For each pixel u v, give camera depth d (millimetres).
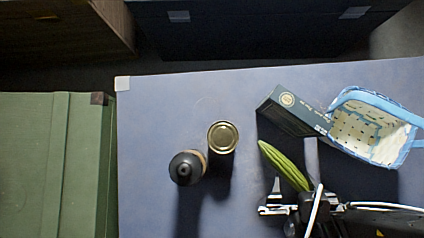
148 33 977
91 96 798
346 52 1355
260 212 507
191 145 678
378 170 667
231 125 580
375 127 672
